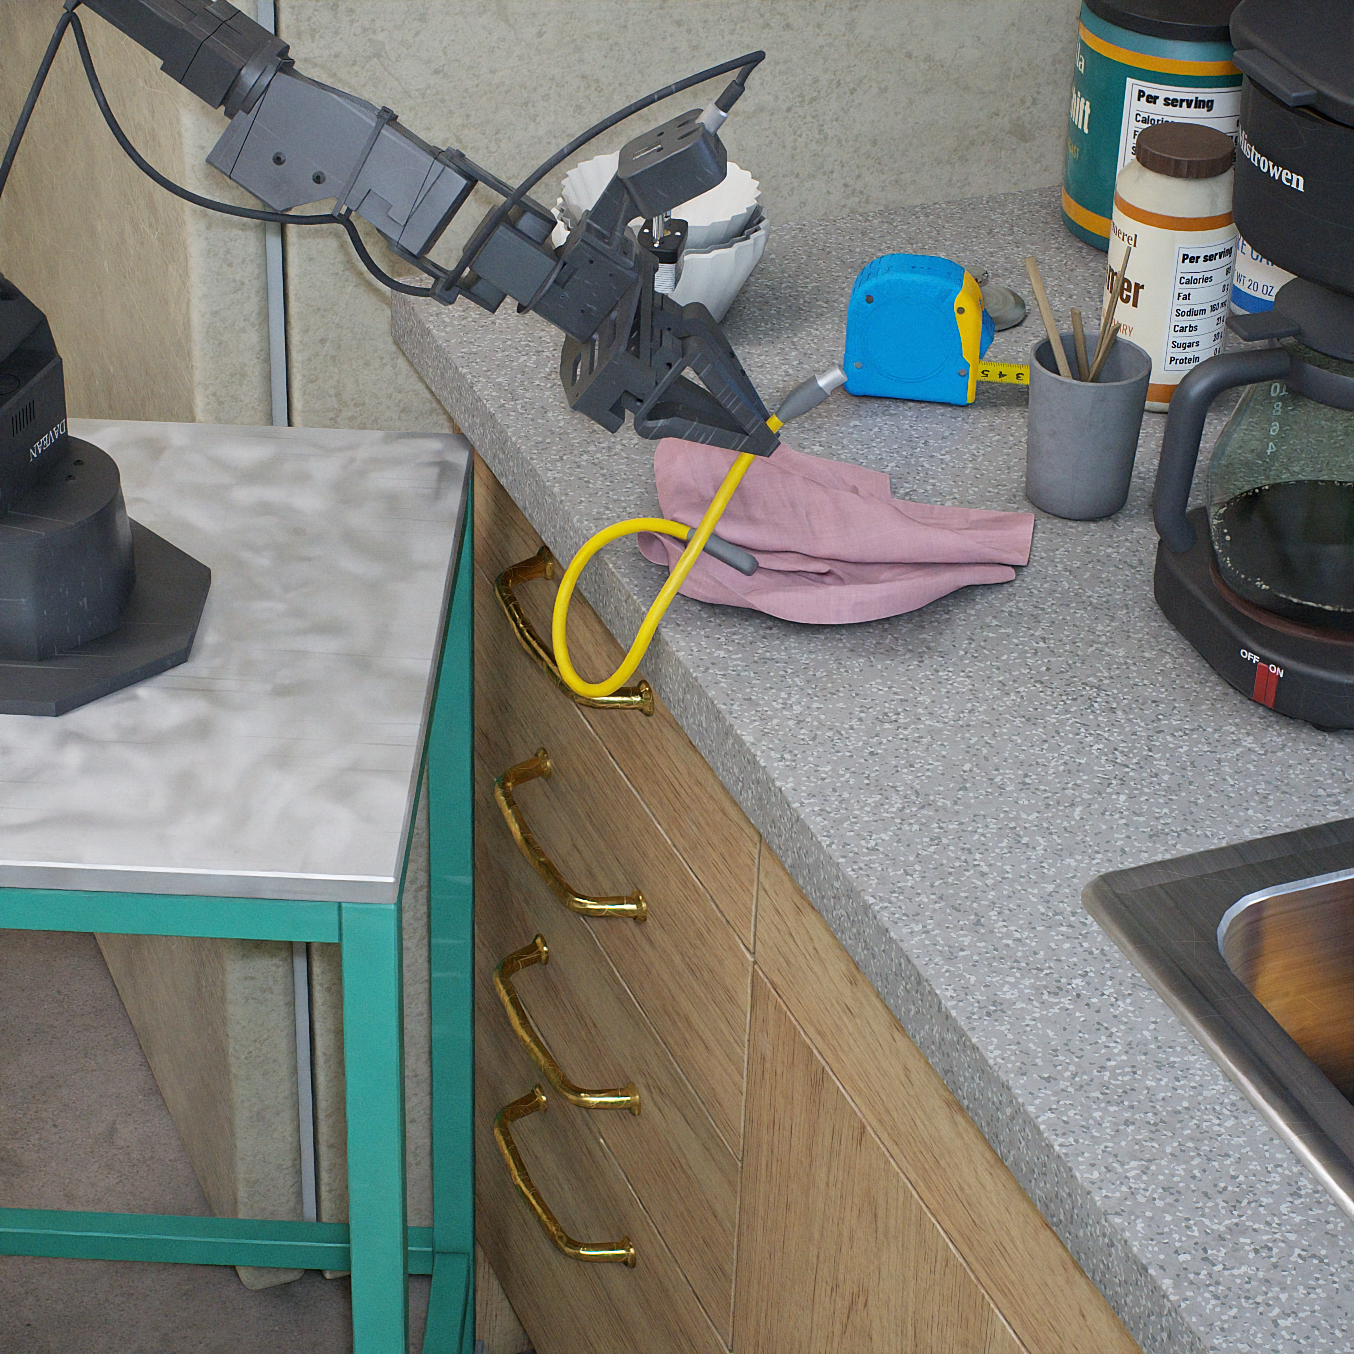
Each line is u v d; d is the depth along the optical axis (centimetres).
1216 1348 121.6
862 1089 160.7
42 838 159.4
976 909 145.1
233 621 177.6
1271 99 147.3
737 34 208.2
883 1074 157.8
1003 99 218.5
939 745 156.4
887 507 170.6
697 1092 184.5
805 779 153.6
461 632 201.5
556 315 158.4
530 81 204.2
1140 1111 133.3
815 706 159.1
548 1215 204.1
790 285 200.4
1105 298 186.8
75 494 172.3
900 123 216.3
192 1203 262.1
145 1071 276.2
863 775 154.0
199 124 197.1
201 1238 228.9
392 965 160.2
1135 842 149.9
